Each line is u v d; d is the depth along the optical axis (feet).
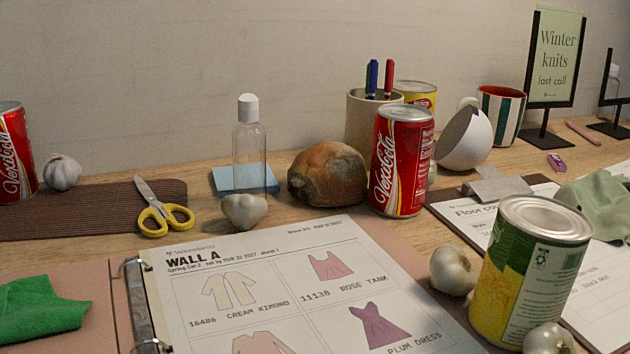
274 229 1.611
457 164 2.097
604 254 1.493
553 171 2.205
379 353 1.090
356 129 2.085
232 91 2.160
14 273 1.309
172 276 1.339
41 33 1.725
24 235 1.517
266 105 2.253
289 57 2.202
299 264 1.427
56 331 1.081
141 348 1.065
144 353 1.051
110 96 1.947
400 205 1.711
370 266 1.428
